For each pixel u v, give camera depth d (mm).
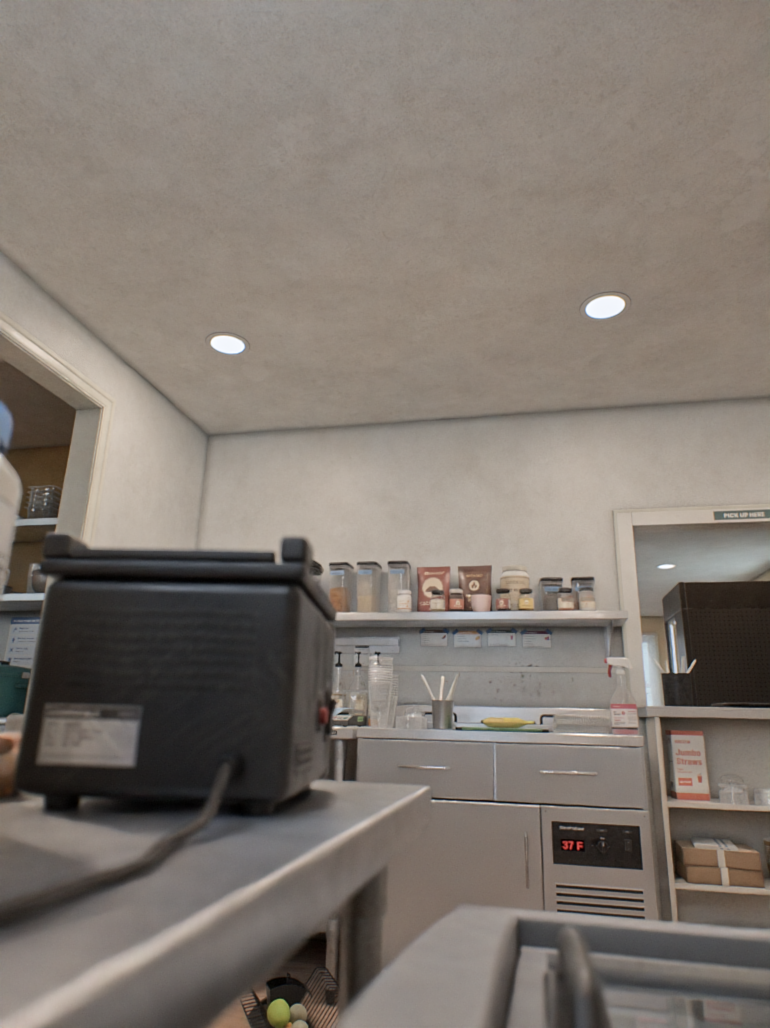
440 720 2600
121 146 1899
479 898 2235
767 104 1720
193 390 3314
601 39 1568
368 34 1571
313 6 1512
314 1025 2005
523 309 2596
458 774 2360
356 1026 249
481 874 2254
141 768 473
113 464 2942
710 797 2788
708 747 2843
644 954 576
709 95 1699
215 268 2406
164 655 495
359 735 2472
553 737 2329
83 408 2884
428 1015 264
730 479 3154
